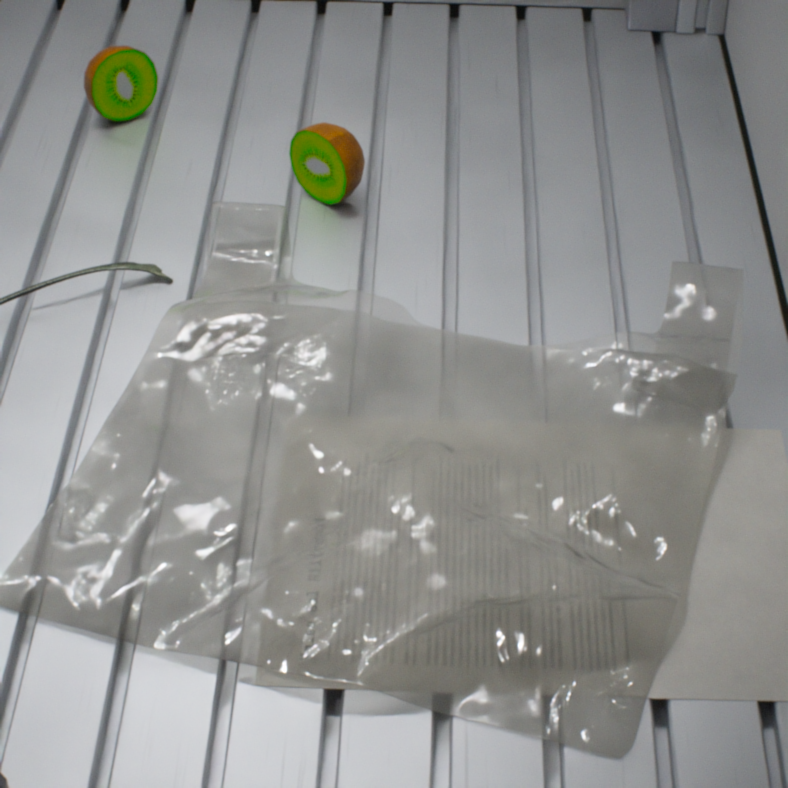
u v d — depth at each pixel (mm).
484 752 857
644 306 1134
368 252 1199
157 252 1178
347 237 1192
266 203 1223
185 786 840
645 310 1131
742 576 948
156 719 872
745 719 872
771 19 1210
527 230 1220
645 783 842
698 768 849
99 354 1113
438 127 1301
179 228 1200
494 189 1237
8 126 1314
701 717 873
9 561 956
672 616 926
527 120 1332
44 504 991
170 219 1208
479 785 842
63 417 1048
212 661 902
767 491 1000
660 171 1257
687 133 1297
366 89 1343
